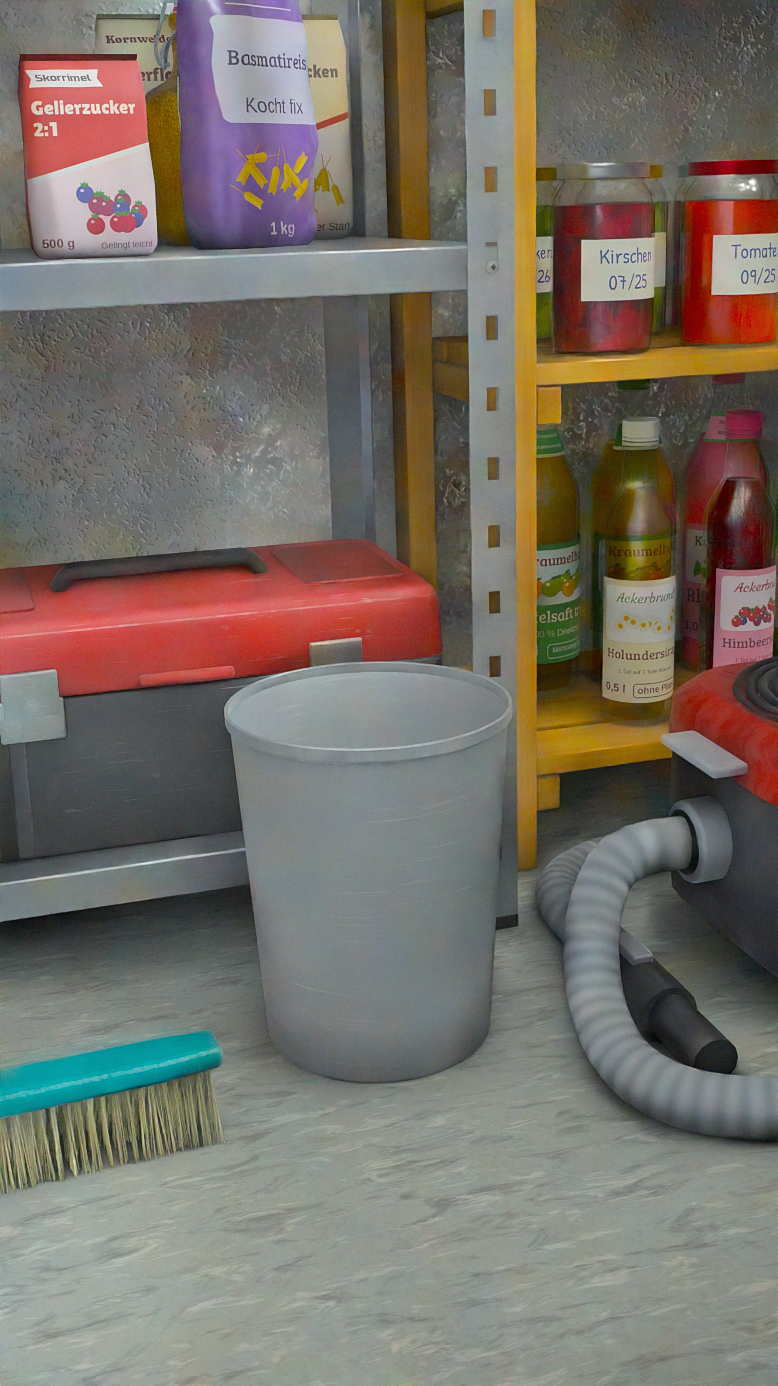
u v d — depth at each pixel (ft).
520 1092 3.380
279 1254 2.881
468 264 3.609
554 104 4.912
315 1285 2.796
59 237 3.447
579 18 4.861
